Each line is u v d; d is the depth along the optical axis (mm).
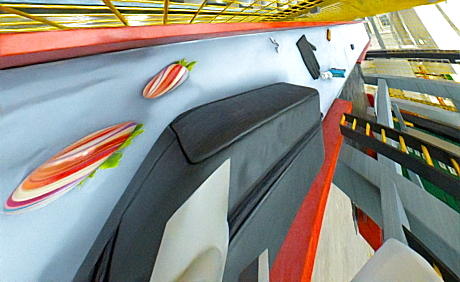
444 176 254
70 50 139
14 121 149
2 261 141
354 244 1439
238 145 131
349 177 449
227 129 139
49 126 156
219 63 271
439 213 356
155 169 137
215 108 191
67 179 140
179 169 115
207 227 69
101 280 106
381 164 448
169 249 65
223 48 287
